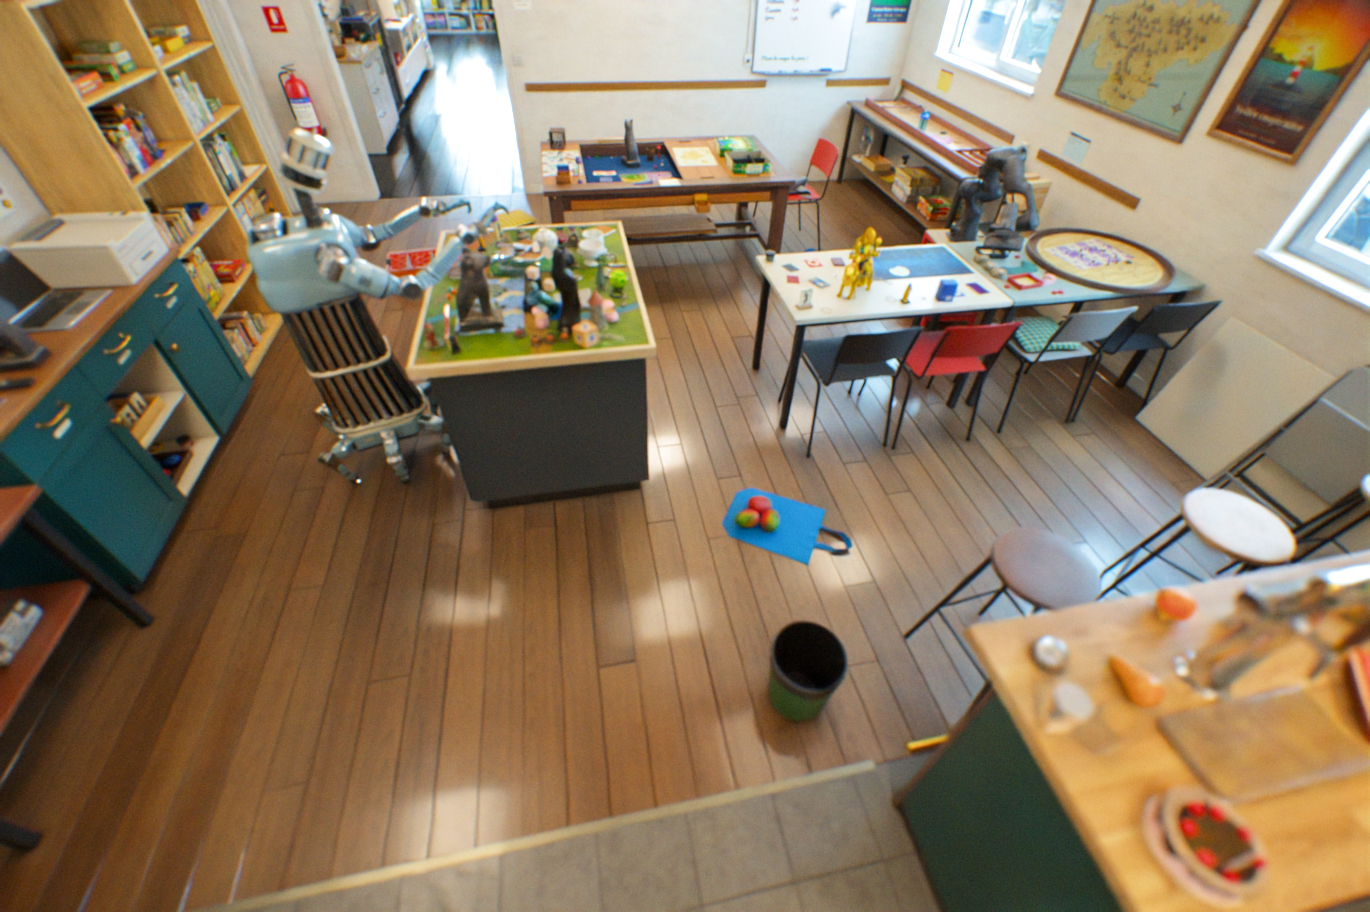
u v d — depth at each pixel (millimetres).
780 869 1846
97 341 2350
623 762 2060
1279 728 1242
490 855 1849
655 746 2102
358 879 1795
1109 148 3721
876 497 3012
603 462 2786
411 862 1831
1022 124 4392
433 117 7726
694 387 3642
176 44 3336
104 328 2365
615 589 2570
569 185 4001
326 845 1858
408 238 5062
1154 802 1150
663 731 2140
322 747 2068
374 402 2800
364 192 5578
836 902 1789
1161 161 3409
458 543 2727
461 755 2061
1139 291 3120
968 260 3374
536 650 2354
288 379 3586
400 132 7219
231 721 2123
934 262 3338
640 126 5678
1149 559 2204
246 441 3181
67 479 2154
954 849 1630
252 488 2937
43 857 1815
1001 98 4567
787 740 2129
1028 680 1329
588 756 2071
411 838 1878
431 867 1822
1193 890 1046
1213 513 2083
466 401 2396
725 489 3022
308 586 2538
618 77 5364
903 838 1916
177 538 2703
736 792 1999
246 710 2153
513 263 2837
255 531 2744
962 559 2742
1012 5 4442
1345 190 2699
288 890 1771
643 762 2062
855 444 3301
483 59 10418
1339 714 1293
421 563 2640
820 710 2179
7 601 2002
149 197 3371
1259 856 1030
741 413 3472
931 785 1714
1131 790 1169
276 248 2216
